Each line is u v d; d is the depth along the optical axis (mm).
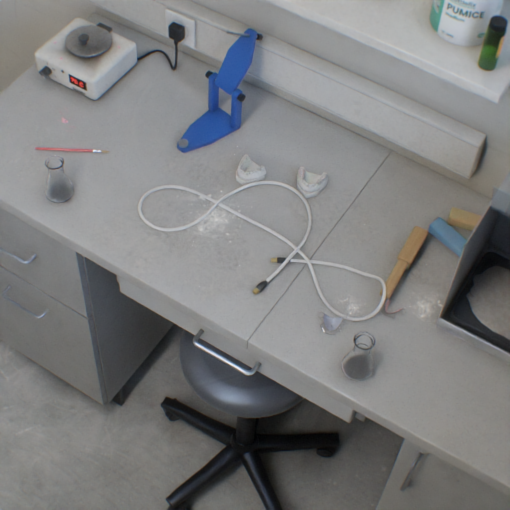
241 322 1917
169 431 2752
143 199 2089
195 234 2044
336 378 1848
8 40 2794
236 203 2099
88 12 2491
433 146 2072
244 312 1931
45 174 2129
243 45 2114
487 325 1912
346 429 2777
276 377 1974
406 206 2113
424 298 1968
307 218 2081
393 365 1870
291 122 2252
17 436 2719
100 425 2753
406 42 1658
